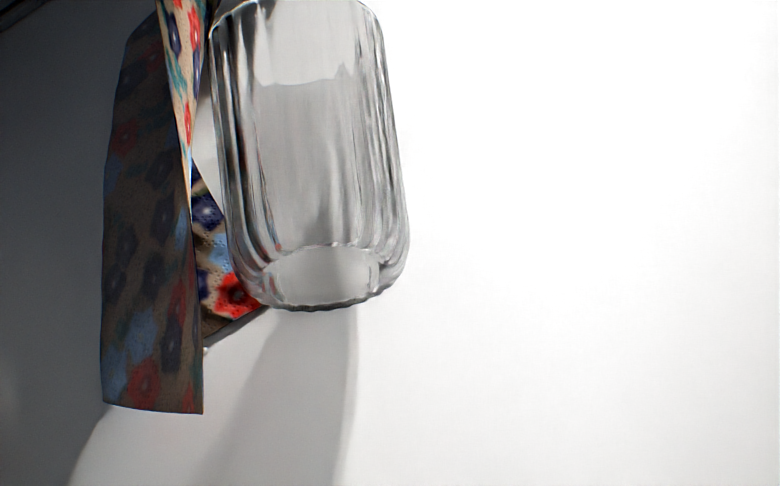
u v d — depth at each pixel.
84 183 0.692
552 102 0.700
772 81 0.701
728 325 0.654
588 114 0.697
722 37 0.711
